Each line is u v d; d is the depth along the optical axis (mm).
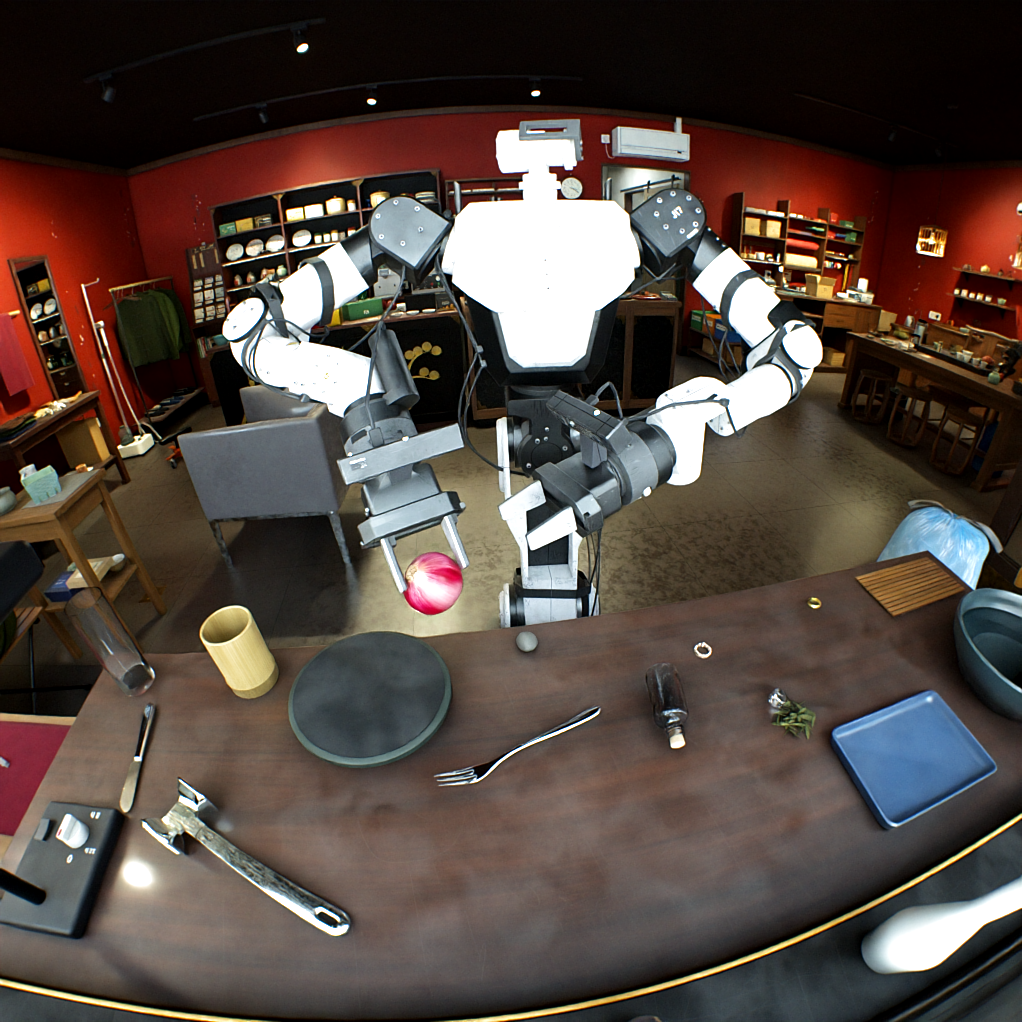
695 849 364
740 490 2561
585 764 456
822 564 1957
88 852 321
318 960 289
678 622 621
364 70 2468
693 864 352
